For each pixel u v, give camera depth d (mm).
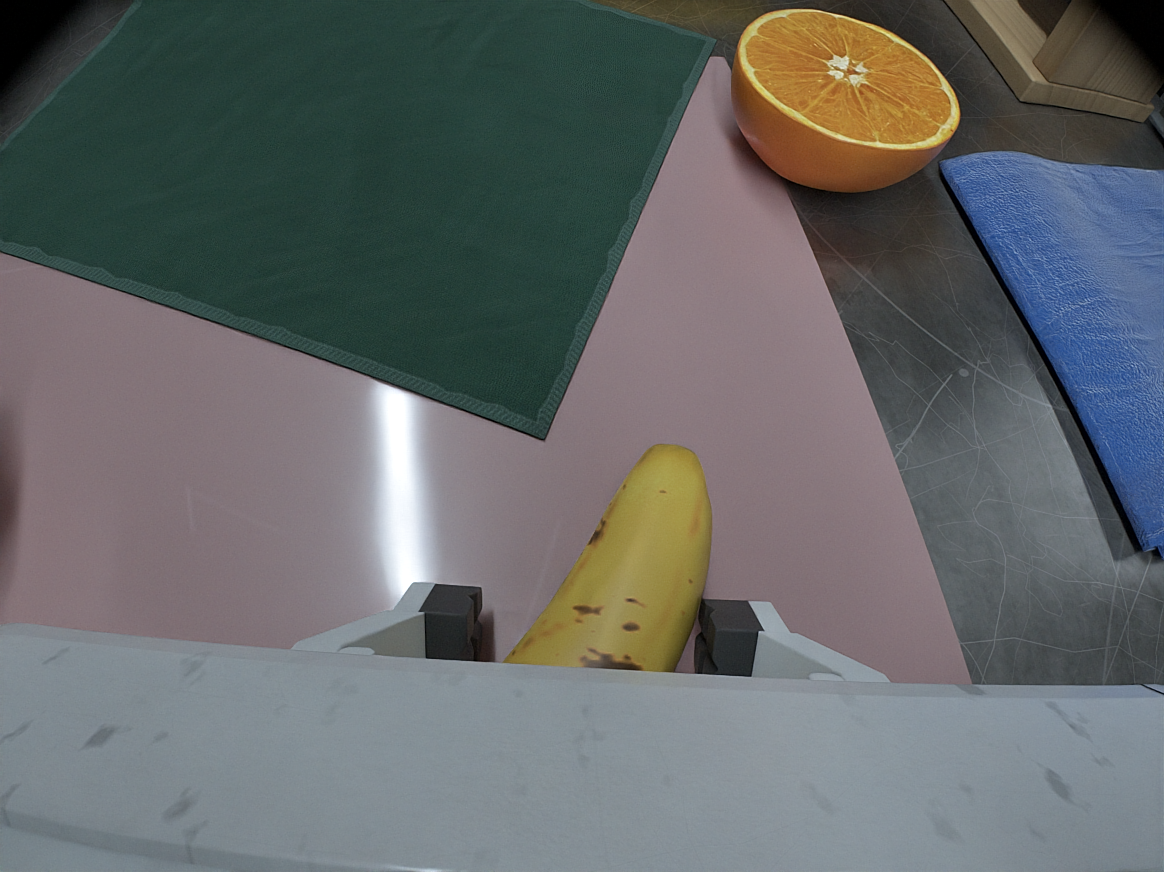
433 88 200
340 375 163
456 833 57
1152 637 161
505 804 61
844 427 172
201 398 158
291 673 80
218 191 178
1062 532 169
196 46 202
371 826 57
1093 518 172
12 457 148
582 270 179
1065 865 55
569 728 73
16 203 172
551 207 186
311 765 64
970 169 206
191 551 145
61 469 148
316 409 159
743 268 187
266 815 57
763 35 181
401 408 162
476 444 160
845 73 178
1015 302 196
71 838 53
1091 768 68
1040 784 66
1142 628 162
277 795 60
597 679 84
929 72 184
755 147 189
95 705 70
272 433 156
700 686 83
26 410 152
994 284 197
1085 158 229
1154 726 76
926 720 78
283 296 168
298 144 187
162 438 153
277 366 162
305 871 53
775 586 155
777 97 171
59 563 141
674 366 173
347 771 64
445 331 169
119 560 142
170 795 58
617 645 120
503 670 85
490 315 172
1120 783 66
